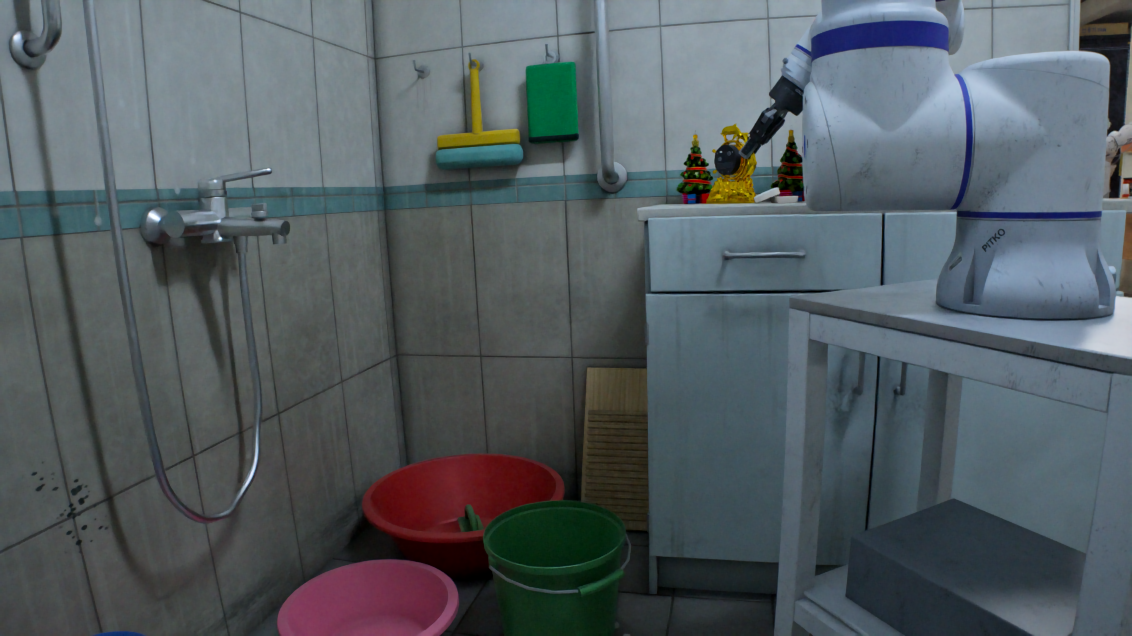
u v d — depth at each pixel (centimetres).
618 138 161.1
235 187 123.0
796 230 113.0
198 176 113.5
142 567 100.2
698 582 134.7
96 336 93.3
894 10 67.0
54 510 85.7
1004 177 67.6
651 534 130.0
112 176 82.5
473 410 184.2
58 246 87.0
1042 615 68.1
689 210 118.0
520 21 161.7
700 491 125.9
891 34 67.4
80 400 90.5
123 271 84.8
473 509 173.0
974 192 70.1
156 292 104.7
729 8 149.0
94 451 92.5
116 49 95.1
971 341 64.2
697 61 153.1
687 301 120.1
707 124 155.3
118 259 84.3
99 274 93.8
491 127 168.6
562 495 150.5
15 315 80.9
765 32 148.0
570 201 167.0
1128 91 414.3
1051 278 65.6
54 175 86.1
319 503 149.7
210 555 115.3
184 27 108.4
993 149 66.5
